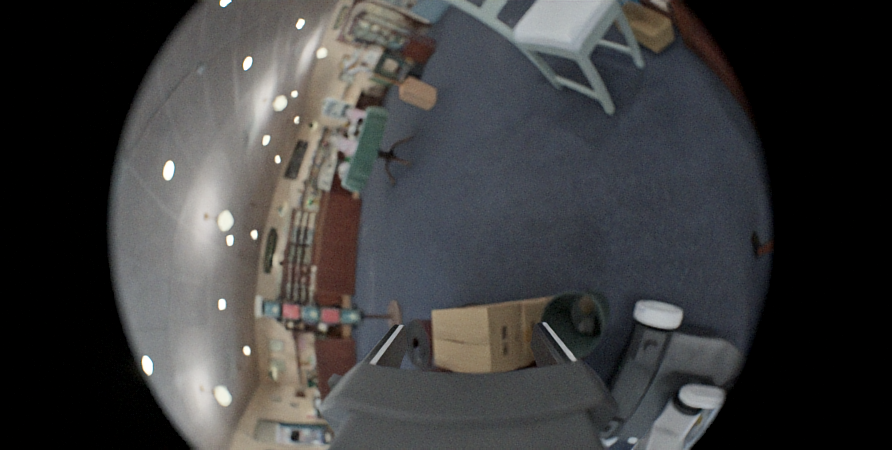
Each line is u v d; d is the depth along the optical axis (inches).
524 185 44.06
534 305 27.18
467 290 53.75
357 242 180.75
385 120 85.52
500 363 20.54
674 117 15.06
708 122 8.66
